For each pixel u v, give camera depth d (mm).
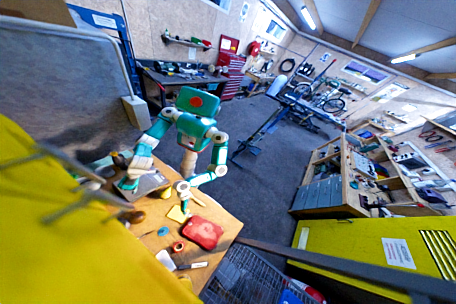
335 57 4408
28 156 138
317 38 4335
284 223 1724
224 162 662
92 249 130
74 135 619
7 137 216
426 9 1481
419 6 1483
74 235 128
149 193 740
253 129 3204
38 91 432
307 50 4671
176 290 194
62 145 617
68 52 412
